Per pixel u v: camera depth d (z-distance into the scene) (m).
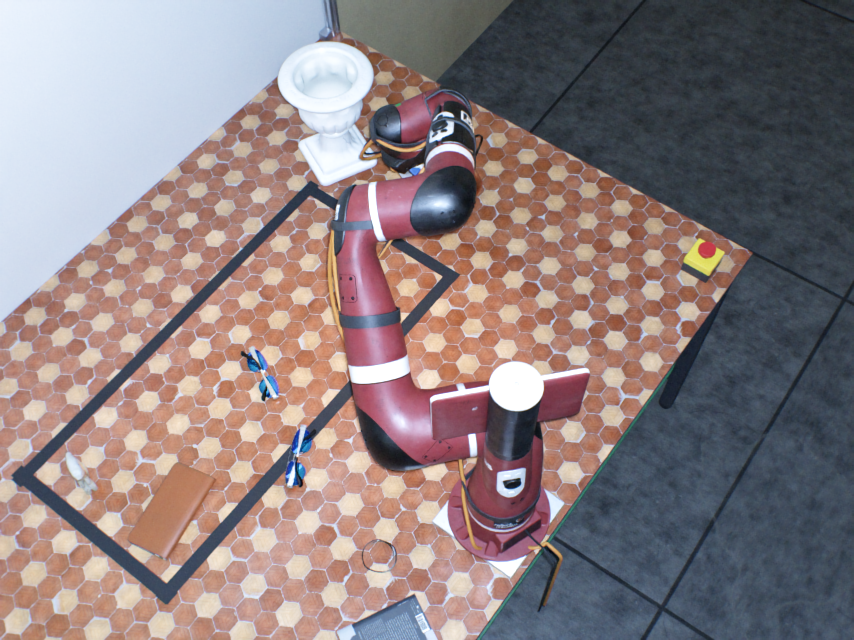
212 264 2.317
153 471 2.053
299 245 2.340
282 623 1.887
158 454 2.072
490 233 2.346
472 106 2.554
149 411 2.124
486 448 1.643
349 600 1.907
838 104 3.649
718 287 2.256
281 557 1.953
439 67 3.713
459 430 1.606
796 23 3.869
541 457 1.771
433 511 1.996
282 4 2.472
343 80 2.330
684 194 3.450
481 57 3.810
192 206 2.406
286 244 2.342
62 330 2.232
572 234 2.340
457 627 1.877
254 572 1.939
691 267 2.249
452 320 2.225
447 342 2.196
